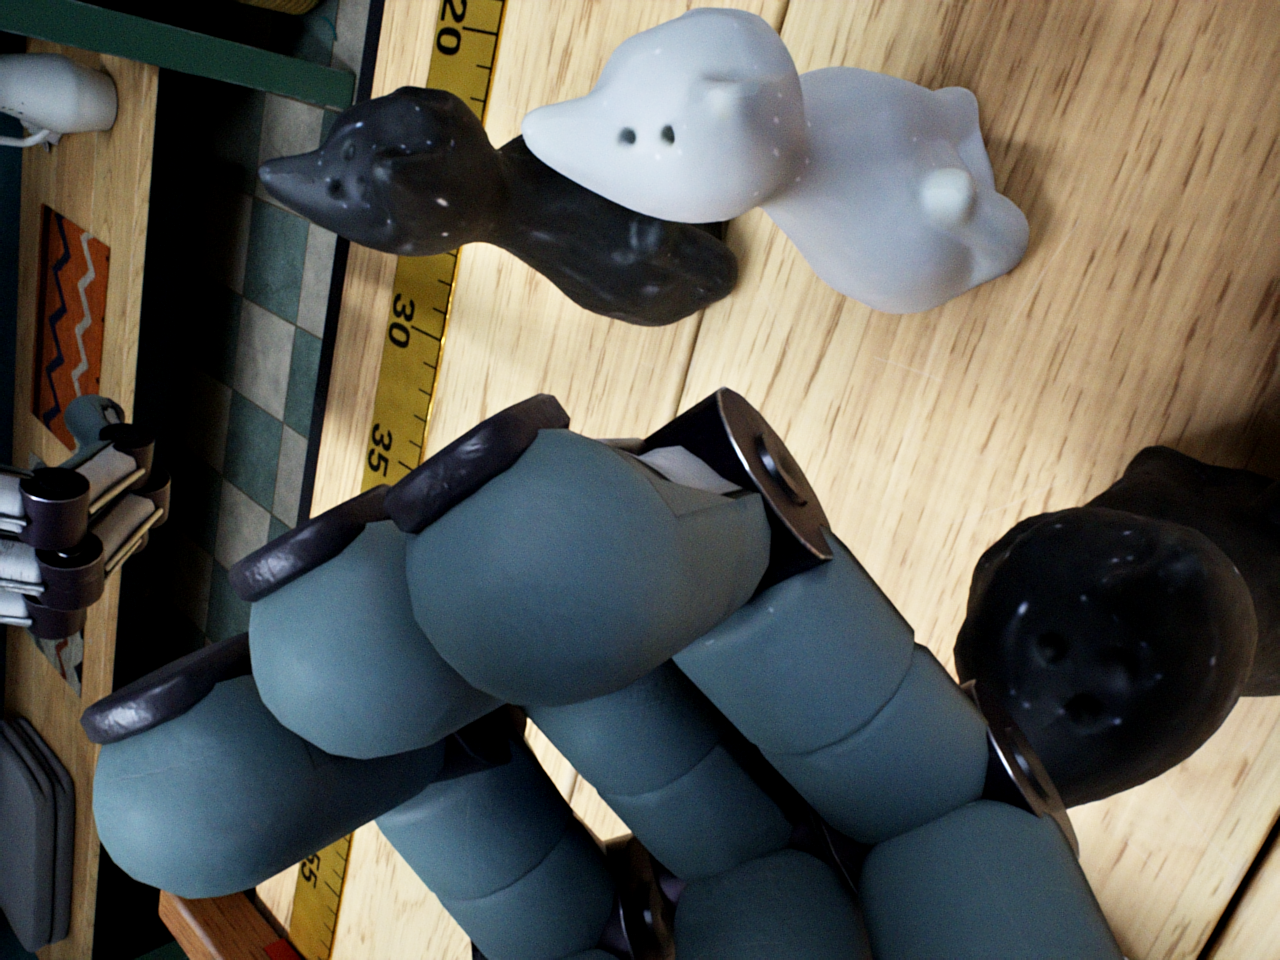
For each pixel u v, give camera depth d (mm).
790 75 140
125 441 270
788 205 169
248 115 1866
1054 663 108
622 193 147
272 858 56
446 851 76
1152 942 205
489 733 76
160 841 53
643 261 230
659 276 235
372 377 362
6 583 248
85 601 258
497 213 203
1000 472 216
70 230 1616
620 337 283
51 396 1743
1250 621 102
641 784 77
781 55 140
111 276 1545
